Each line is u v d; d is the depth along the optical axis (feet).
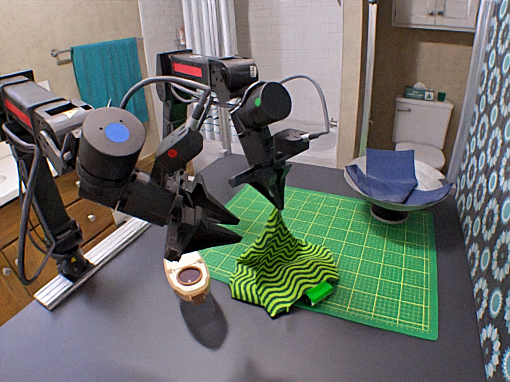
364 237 2.417
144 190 1.054
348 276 2.050
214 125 8.216
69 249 1.982
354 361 1.481
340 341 1.606
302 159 7.157
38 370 1.431
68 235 1.844
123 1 6.205
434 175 2.564
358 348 1.550
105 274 2.174
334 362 1.490
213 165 3.860
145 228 2.665
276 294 1.863
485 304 1.537
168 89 2.169
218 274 2.148
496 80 1.940
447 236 2.334
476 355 1.385
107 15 5.924
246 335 1.691
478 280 1.748
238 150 7.834
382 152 2.918
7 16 4.111
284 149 1.511
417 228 2.459
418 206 2.099
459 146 2.747
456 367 1.347
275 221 1.873
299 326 1.726
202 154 8.445
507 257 1.397
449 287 1.852
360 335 1.626
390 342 1.556
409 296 1.828
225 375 1.463
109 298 1.958
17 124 1.433
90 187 0.949
